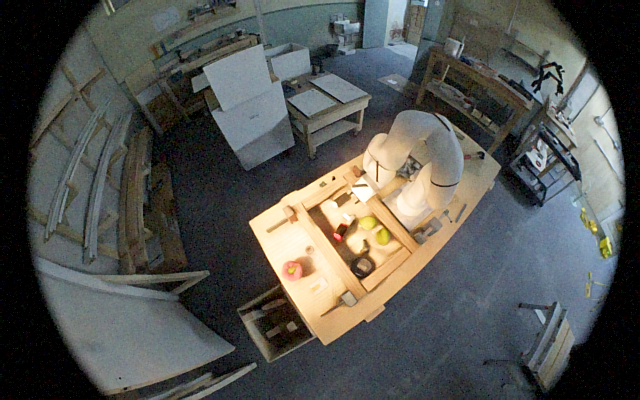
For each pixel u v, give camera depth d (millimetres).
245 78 1021
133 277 777
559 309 544
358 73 2921
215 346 924
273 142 1643
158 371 395
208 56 1899
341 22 2946
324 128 1863
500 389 622
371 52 3552
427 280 1282
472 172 885
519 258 1241
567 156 967
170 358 535
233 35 2227
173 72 1731
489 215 1508
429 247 705
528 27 1020
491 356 845
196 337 889
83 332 214
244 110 1228
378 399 837
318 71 1863
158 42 1537
